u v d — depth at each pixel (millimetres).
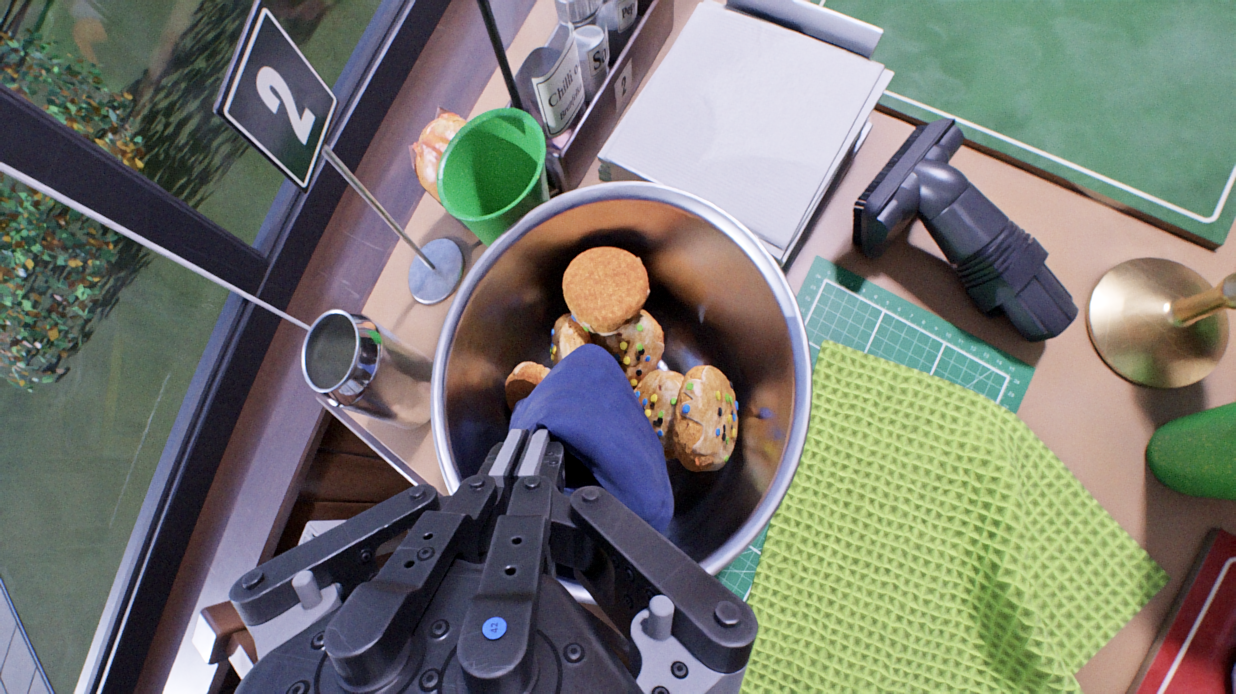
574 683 62
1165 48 225
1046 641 195
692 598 74
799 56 251
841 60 243
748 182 252
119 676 596
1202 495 194
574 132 298
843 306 272
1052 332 217
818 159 241
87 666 594
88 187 353
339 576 95
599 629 299
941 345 252
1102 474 220
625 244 266
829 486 261
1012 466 220
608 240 265
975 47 260
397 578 77
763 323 223
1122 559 211
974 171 257
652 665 70
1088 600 214
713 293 254
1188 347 205
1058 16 246
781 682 257
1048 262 239
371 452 743
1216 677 190
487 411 291
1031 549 225
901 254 266
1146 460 214
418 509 108
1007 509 215
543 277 284
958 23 265
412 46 583
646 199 230
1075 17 243
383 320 381
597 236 263
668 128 271
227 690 645
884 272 269
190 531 618
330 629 63
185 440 566
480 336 276
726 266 231
